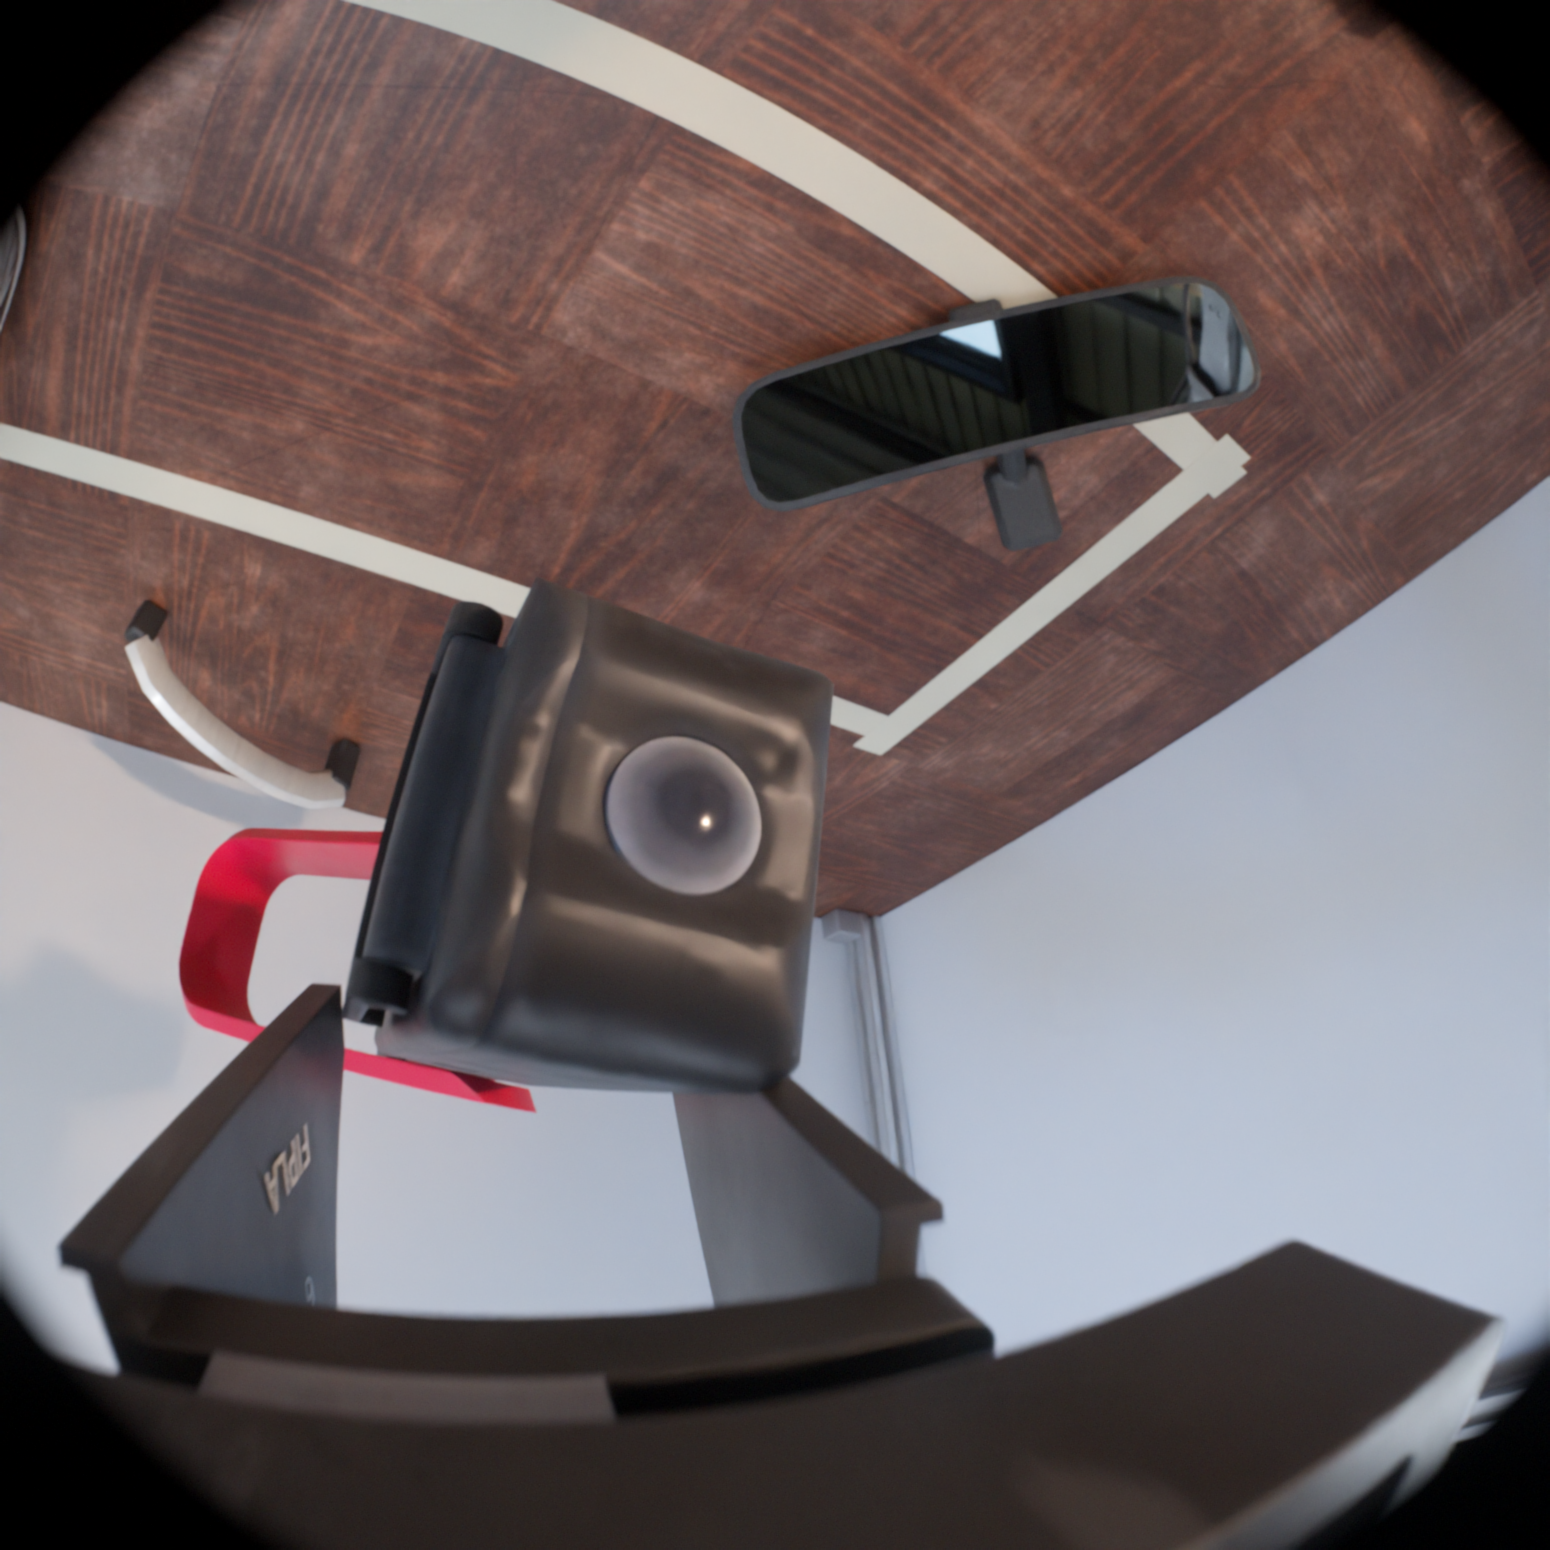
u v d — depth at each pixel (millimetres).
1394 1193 393
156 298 258
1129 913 649
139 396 298
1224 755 612
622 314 325
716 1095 91
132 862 492
